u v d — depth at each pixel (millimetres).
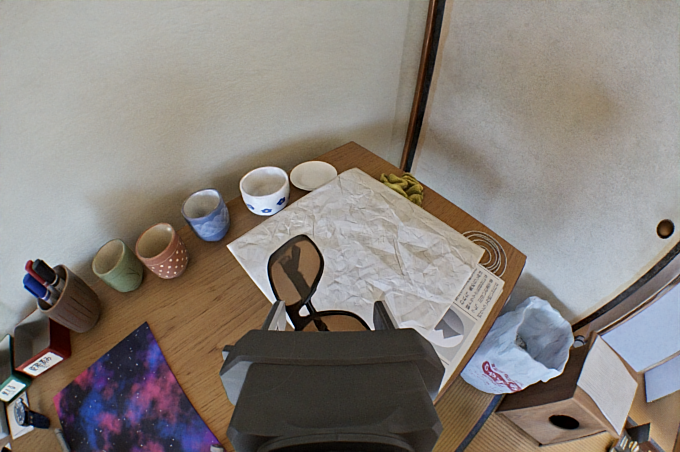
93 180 281
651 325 462
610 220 448
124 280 284
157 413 203
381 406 80
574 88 398
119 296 308
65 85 177
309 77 477
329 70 499
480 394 799
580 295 598
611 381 390
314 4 371
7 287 178
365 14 455
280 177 451
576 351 574
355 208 384
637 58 224
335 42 460
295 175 502
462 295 287
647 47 187
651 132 271
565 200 550
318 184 491
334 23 427
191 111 355
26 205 191
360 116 661
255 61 379
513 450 596
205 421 212
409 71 682
